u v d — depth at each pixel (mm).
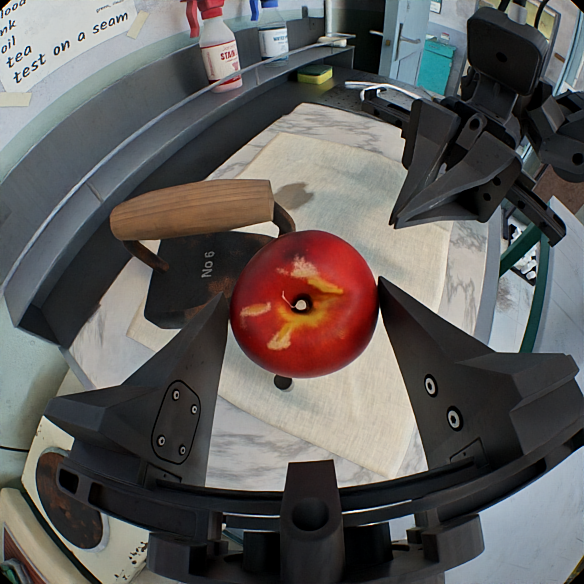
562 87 462
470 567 92
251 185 136
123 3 124
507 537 99
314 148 330
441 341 66
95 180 240
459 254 243
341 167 309
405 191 112
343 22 541
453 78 1886
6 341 215
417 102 112
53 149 186
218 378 99
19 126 131
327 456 171
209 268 208
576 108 72
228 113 426
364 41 734
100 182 235
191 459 72
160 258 203
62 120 175
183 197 134
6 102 93
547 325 194
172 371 69
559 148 98
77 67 152
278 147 336
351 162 313
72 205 224
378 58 959
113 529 166
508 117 100
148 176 353
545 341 187
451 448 58
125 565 139
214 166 345
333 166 310
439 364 65
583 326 184
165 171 353
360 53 771
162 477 54
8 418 217
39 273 183
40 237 208
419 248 247
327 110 391
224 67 275
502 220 1407
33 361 273
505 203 1390
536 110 91
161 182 341
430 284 228
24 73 90
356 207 275
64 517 150
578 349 173
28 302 170
